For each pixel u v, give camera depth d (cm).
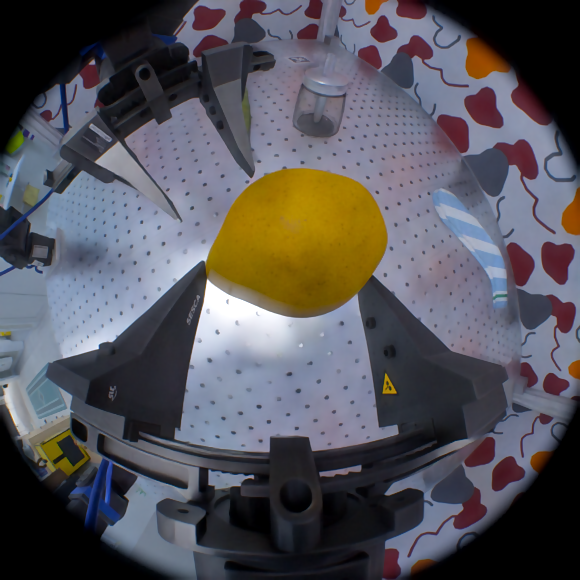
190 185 21.7
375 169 23.2
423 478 20.4
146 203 21.3
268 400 20.5
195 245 21.3
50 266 18.1
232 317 21.0
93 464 50.2
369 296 8.8
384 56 21.0
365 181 22.9
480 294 23.0
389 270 22.2
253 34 22.1
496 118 11.3
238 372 21.1
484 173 22.0
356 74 25.8
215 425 19.8
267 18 16.8
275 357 20.9
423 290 22.3
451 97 17.0
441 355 5.2
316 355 21.1
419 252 22.7
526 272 19.9
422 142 24.6
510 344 23.1
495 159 17.4
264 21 17.8
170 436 5.7
